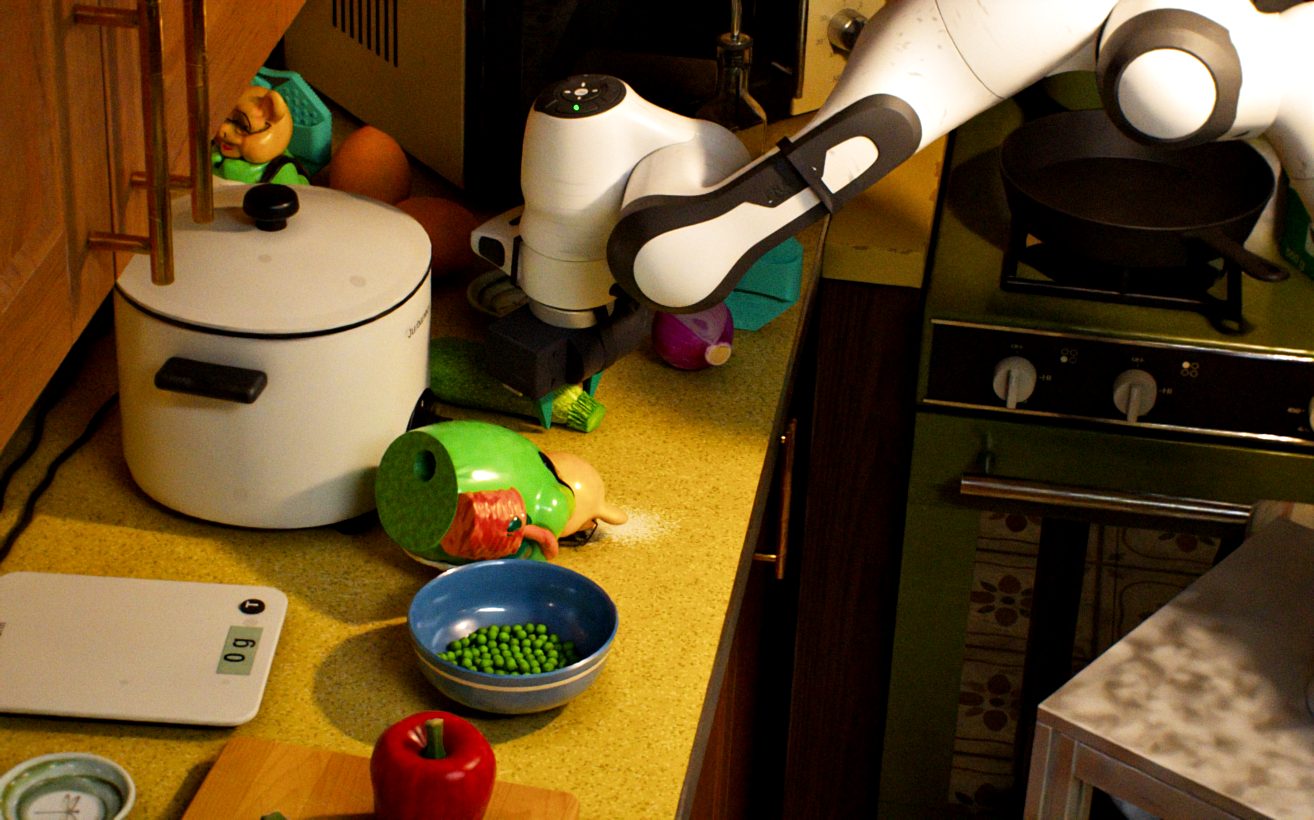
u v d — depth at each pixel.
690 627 2.246
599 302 2.379
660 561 2.322
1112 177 2.913
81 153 1.530
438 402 2.517
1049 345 2.764
